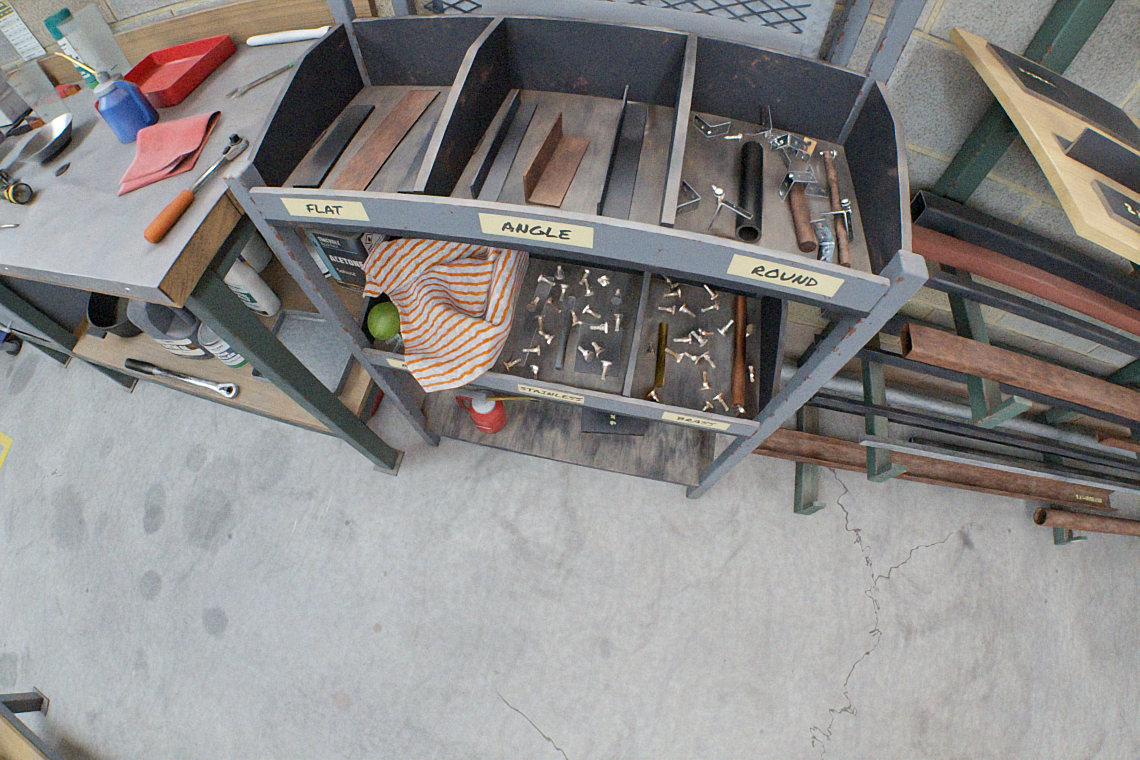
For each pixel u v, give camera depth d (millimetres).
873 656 1014
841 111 508
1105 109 381
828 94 493
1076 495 1122
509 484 1237
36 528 1098
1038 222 707
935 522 1167
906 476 1153
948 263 665
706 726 962
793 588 1108
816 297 431
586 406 797
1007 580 1072
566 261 924
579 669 1031
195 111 593
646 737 954
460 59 559
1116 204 276
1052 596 1033
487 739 950
